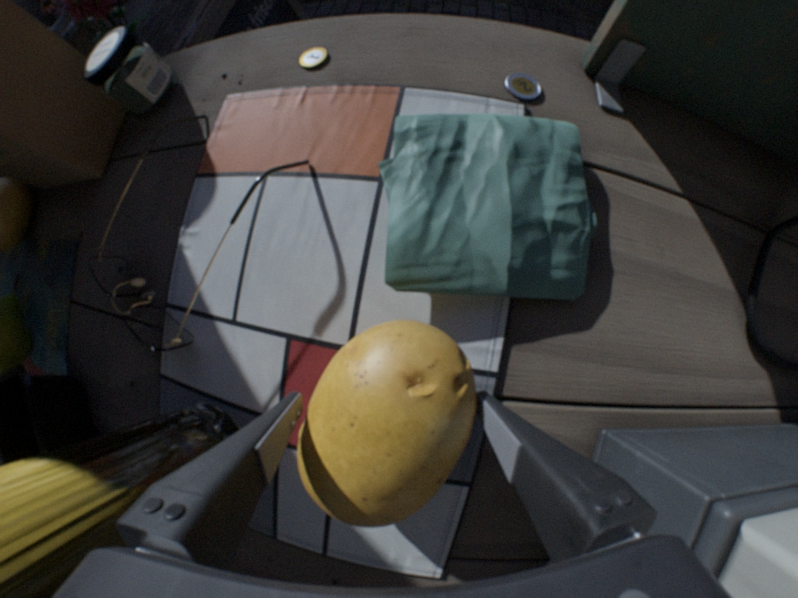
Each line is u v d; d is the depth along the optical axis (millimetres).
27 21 74
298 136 160
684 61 103
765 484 54
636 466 95
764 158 130
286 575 150
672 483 73
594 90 147
